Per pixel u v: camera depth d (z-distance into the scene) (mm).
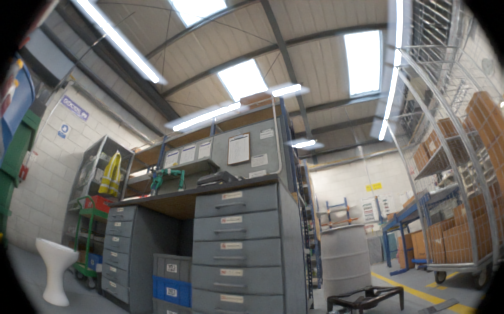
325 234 1641
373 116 5291
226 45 3697
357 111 5189
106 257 1146
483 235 432
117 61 3243
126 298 899
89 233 1267
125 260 1049
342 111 5241
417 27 2408
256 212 884
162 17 2930
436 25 2274
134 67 3719
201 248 887
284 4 2871
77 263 1279
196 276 823
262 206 872
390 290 811
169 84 4476
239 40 3588
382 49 3390
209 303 733
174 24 3134
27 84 419
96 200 1487
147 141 4001
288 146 1641
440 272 813
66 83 2001
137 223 1210
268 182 923
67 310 465
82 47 2386
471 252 473
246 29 3367
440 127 852
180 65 4050
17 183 841
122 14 2613
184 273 1019
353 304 776
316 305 1383
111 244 1182
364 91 4651
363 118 5405
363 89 4620
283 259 741
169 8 2783
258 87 4457
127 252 1071
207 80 4464
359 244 1422
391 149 4780
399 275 1686
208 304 732
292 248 909
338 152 5648
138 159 2834
